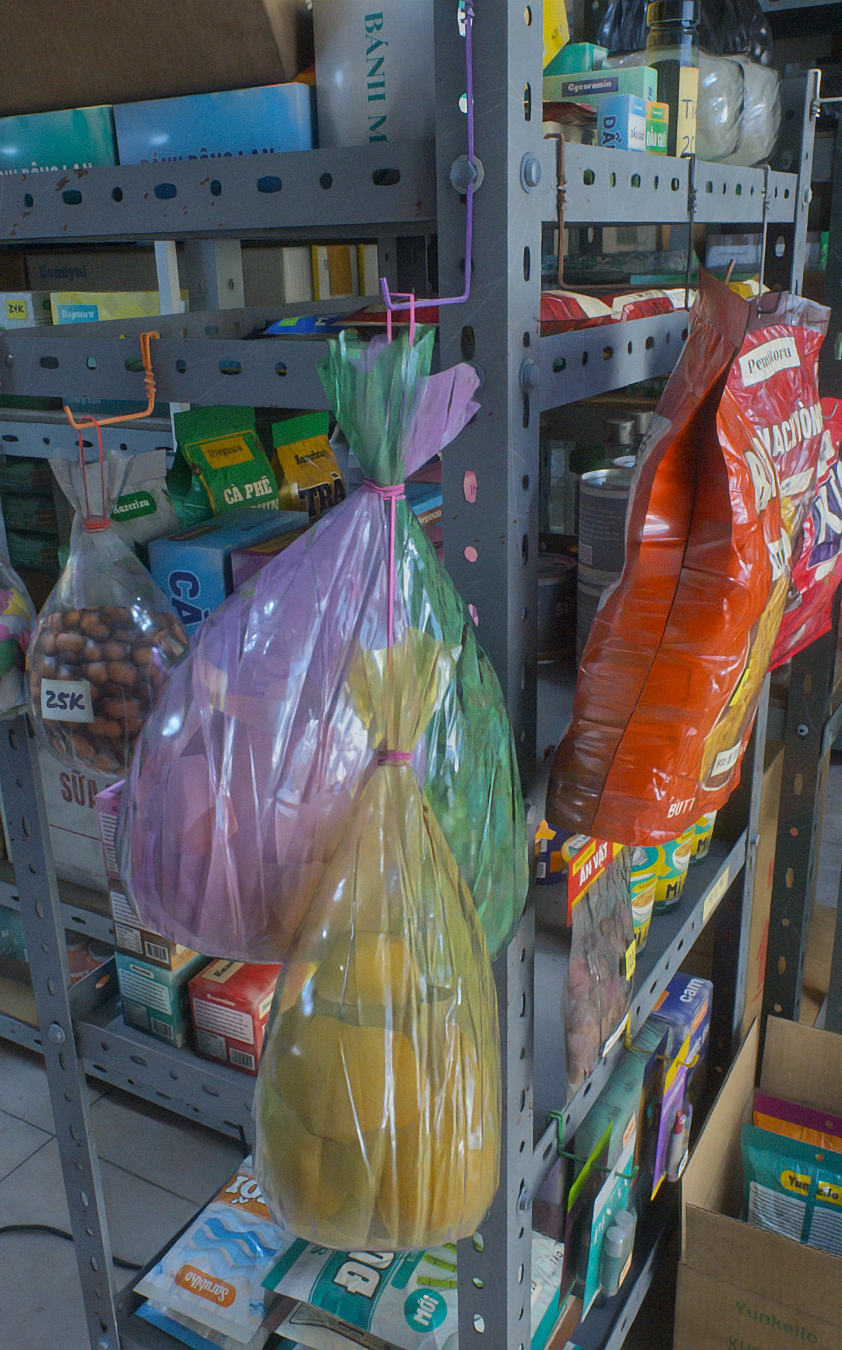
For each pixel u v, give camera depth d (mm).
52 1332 1328
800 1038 1372
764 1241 1093
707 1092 1447
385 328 713
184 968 1001
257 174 653
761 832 1433
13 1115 1666
